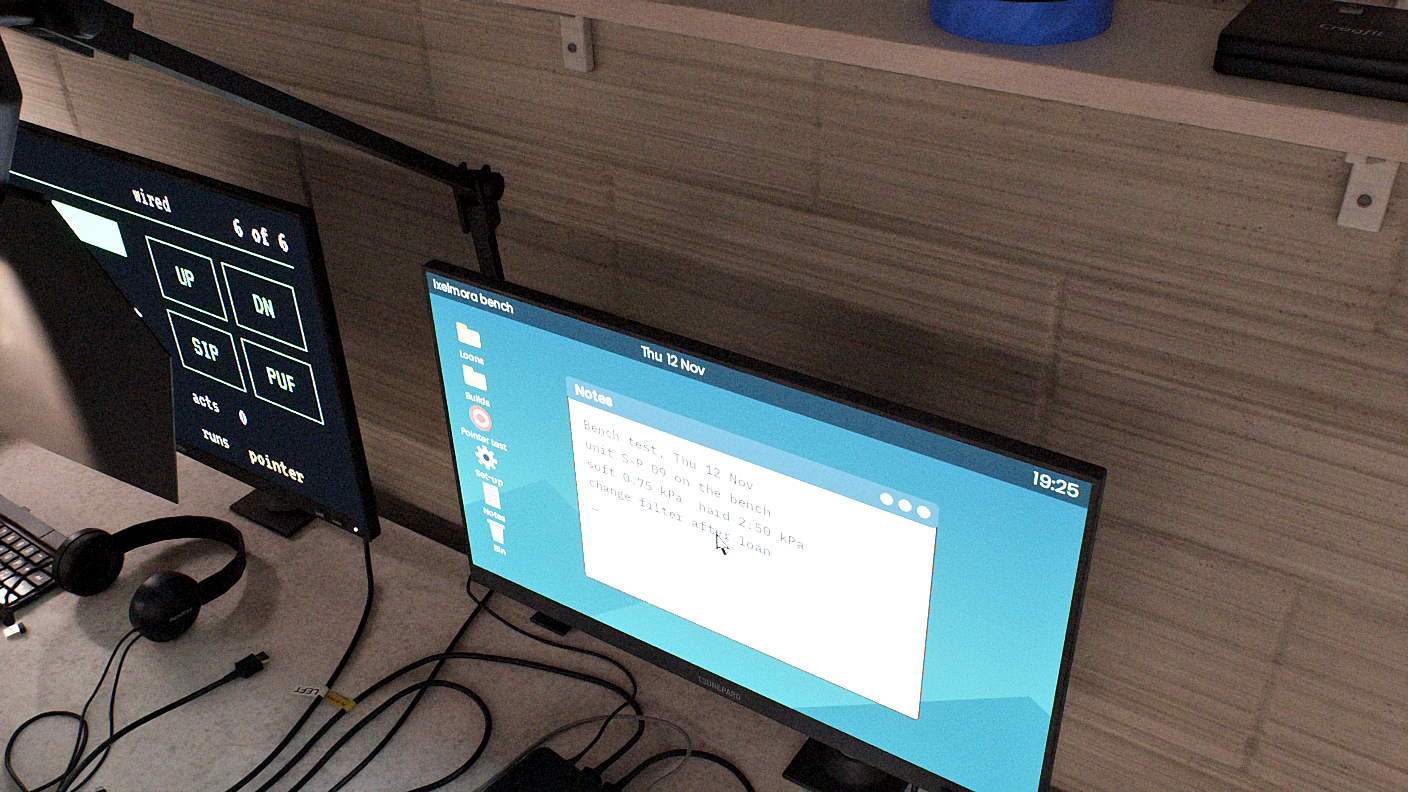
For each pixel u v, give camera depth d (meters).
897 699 0.852
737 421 0.811
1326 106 0.615
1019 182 0.890
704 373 0.807
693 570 0.906
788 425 0.788
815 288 1.034
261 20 1.257
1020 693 0.787
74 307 0.564
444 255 1.272
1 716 1.213
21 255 0.573
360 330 1.414
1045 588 0.737
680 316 1.132
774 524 0.837
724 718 1.191
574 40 1.034
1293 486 0.885
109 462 0.583
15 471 1.551
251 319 1.072
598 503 0.930
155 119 1.440
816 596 0.848
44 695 1.235
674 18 0.790
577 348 0.862
